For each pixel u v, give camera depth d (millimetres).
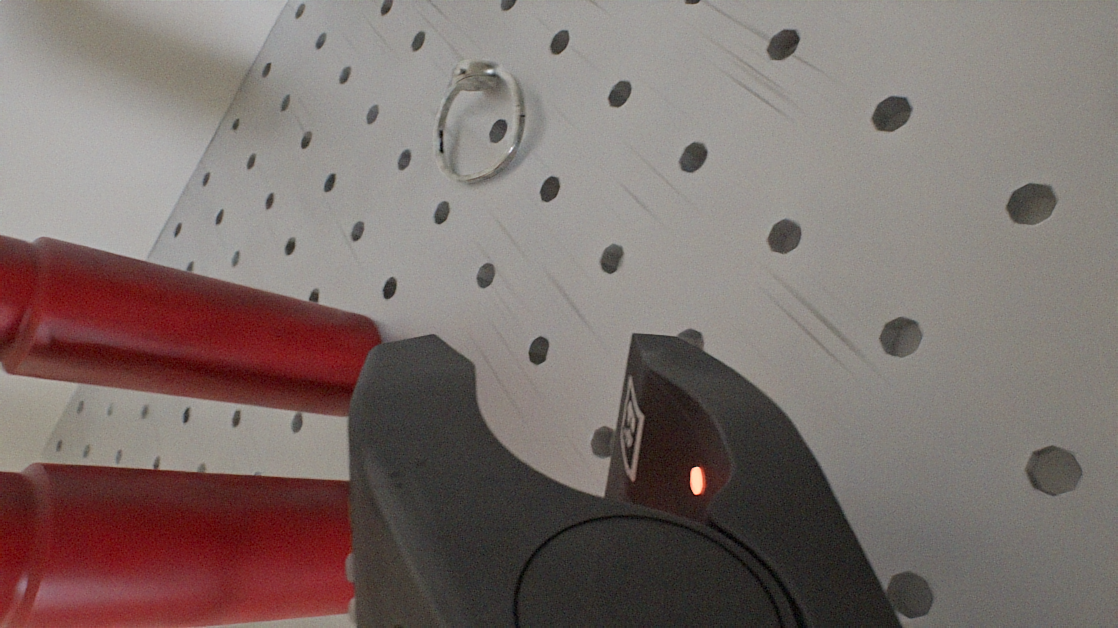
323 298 438
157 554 243
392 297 394
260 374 338
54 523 223
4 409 658
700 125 288
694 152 295
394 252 401
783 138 264
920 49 238
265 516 275
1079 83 207
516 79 352
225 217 548
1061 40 212
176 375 315
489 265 355
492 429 326
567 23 350
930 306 220
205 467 498
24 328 273
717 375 169
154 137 572
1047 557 189
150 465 544
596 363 297
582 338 304
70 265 284
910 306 224
